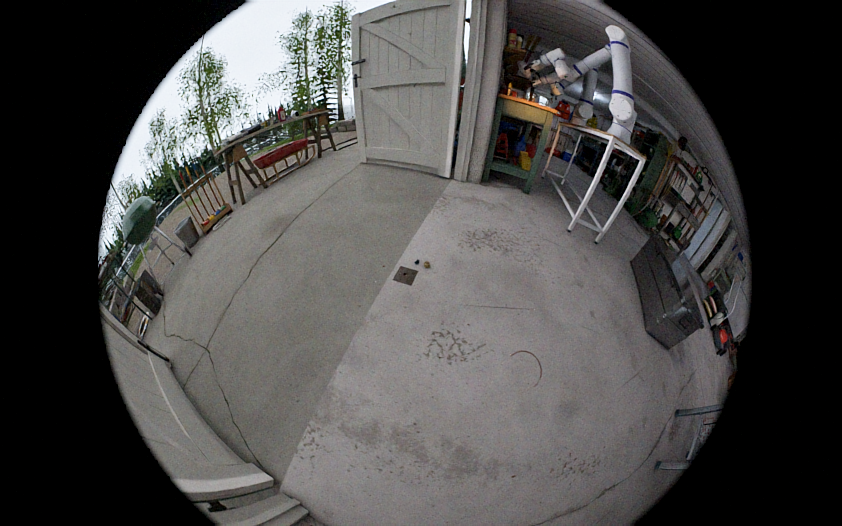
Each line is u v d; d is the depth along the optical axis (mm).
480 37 550
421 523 218
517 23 517
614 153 2104
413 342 632
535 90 2789
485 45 606
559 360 575
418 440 420
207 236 1052
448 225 1079
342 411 459
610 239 1188
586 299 762
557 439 379
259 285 742
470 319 696
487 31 498
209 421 264
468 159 1382
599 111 2295
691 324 299
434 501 279
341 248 925
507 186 1573
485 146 1269
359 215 1129
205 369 405
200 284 698
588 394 465
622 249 1115
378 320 680
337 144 2790
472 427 446
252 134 1087
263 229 1056
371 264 859
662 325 491
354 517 210
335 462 341
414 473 347
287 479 251
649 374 432
